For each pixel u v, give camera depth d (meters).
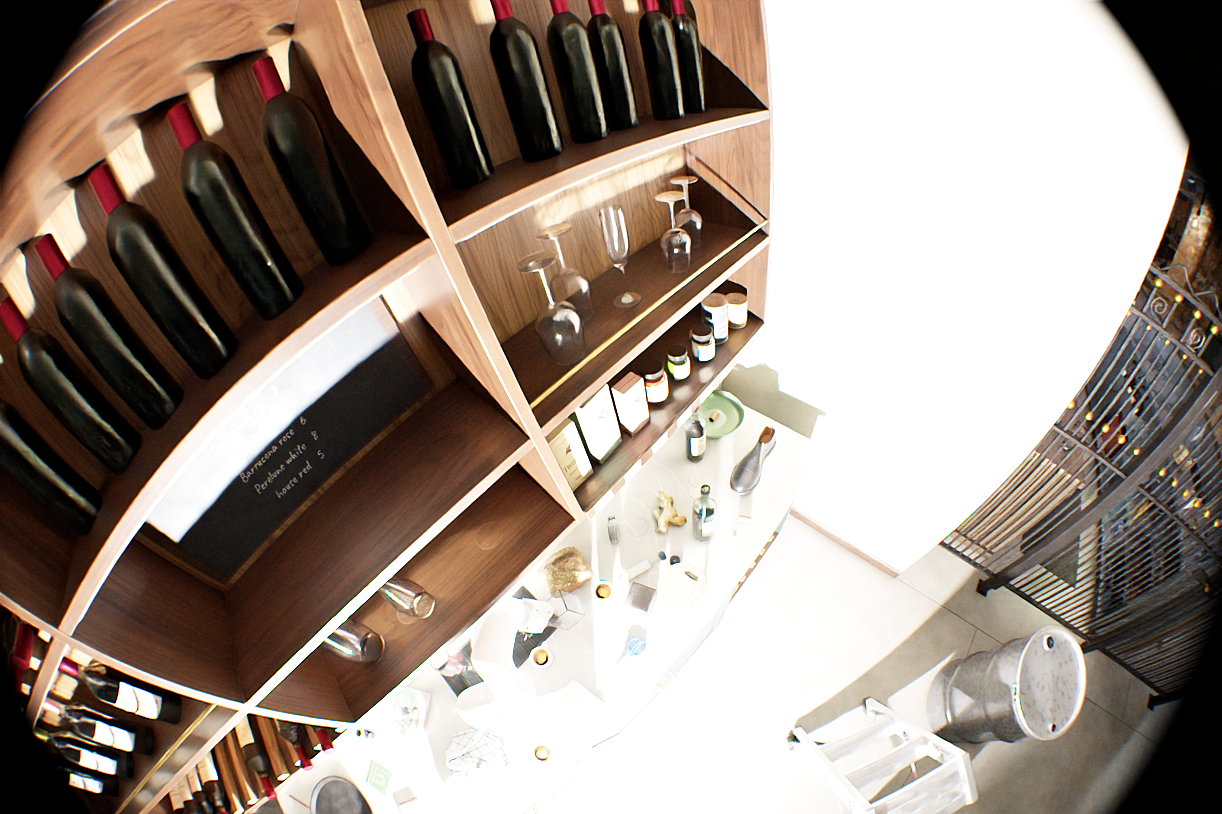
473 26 0.419
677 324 1.220
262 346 0.303
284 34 0.229
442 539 0.864
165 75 0.120
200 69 0.164
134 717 0.271
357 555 0.523
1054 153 0.316
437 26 0.383
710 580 1.115
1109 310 0.366
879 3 0.391
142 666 0.203
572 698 0.826
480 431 0.649
